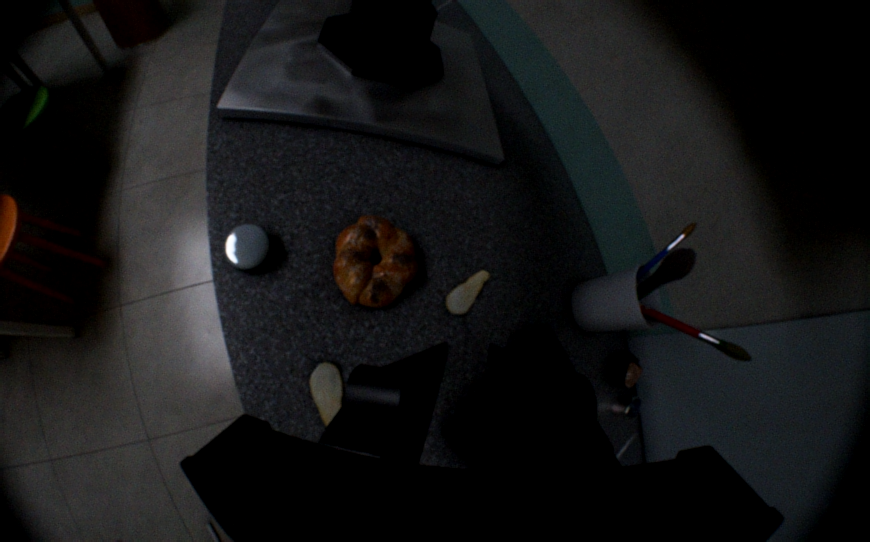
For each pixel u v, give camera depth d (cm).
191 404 75.7
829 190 10.1
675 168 27.1
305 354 21.2
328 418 20.3
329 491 5.2
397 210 27.9
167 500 60.3
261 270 21.3
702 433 26.9
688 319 29.8
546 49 38.3
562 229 38.8
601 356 36.4
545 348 28.6
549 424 6.0
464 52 39.4
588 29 29.7
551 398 6.3
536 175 39.6
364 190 27.0
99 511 44.7
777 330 17.3
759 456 18.0
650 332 36.3
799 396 14.2
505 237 33.2
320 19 28.7
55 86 58.6
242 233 19.3
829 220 10.7
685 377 30.1
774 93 12.3
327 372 21.1
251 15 26.3
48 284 55.0
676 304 31.4
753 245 19.7
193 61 100.3
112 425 58.6
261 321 20.4
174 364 76.4
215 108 22.0
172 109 92.2
